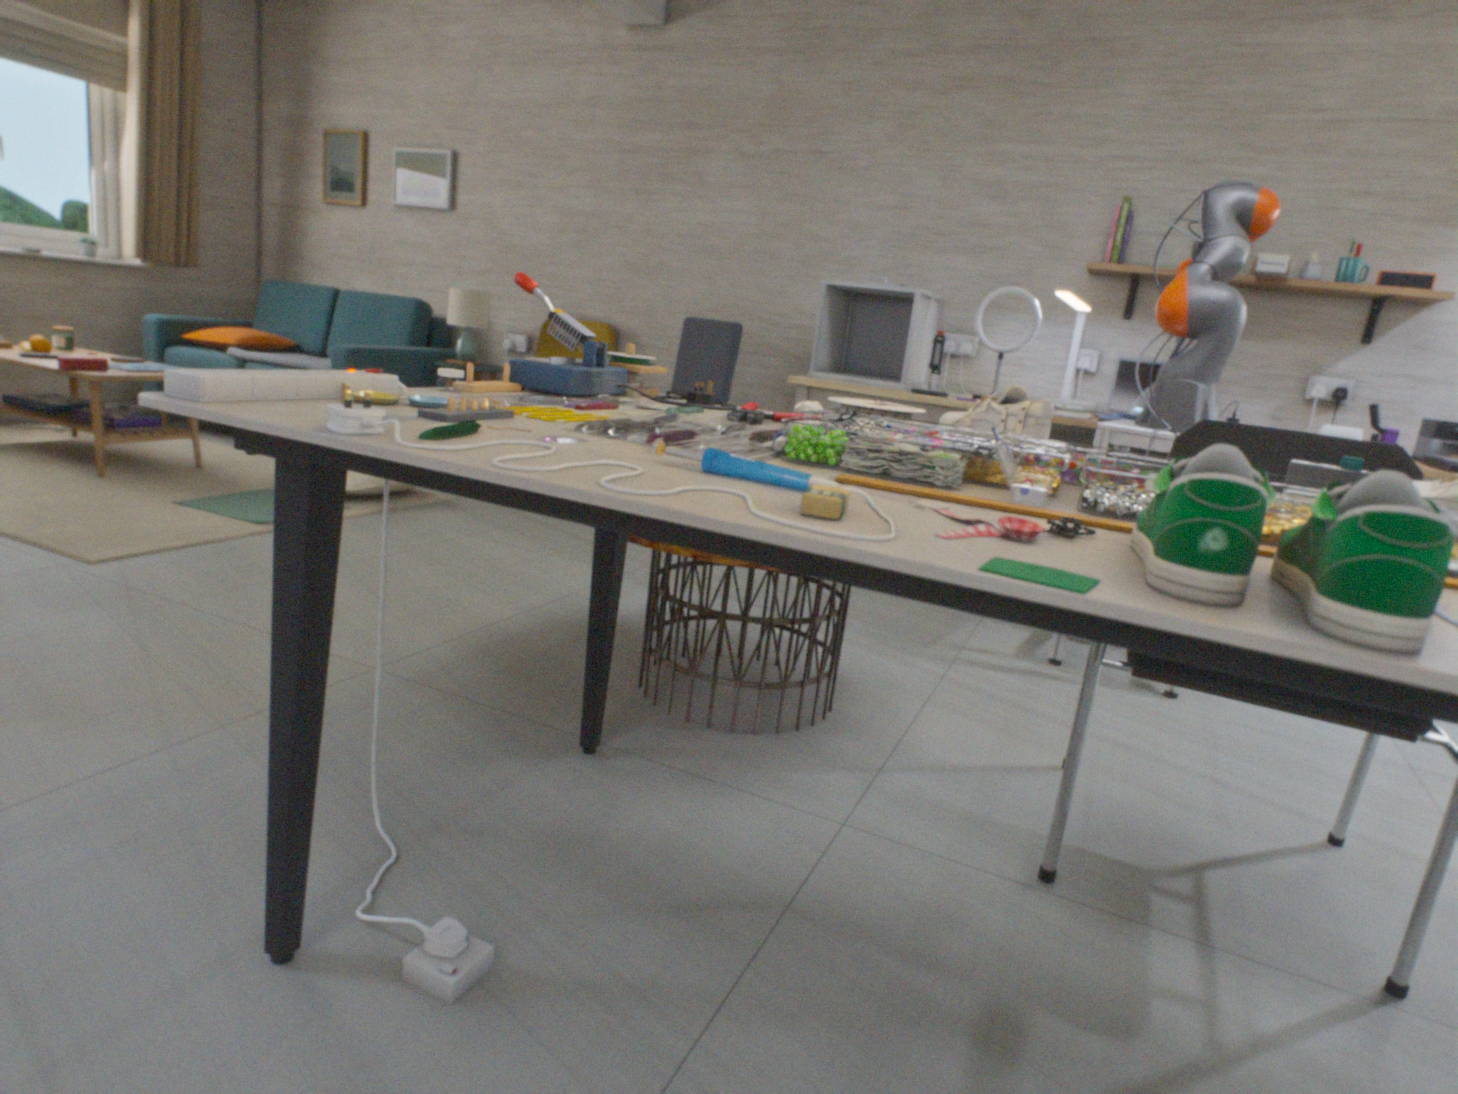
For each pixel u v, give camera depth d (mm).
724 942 1400
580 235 4718
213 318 5129
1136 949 1507
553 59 4617
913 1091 1163
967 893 1605
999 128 3830
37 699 1878
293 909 1229
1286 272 3415
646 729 2085
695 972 1327
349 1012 1178
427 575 3002
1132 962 1473
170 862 1425
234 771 1703
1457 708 625
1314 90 3376
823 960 1387
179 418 5338
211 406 996
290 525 1097
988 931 1506
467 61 4823
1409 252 3339
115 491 3529
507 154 4816
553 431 1132
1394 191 3328
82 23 4478
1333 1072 1286
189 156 4943
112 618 2336
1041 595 652
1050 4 3679
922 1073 1194
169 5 4669
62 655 2092
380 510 3748
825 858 1658
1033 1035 1286
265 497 3715
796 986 1324
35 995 1143
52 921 1271
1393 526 579
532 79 4684
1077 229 3772
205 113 5167
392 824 1598
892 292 3805
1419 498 634
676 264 4526
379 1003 1198
